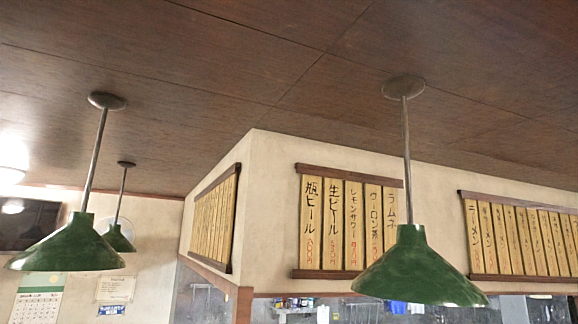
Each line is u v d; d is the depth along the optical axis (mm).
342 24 556
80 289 2566
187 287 2887
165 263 2858
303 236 1053
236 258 1028
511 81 708
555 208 1669
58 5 550
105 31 611
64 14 571
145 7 541
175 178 2083
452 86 742
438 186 1390
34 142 1411
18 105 1001
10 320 2356
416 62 655
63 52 691
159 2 527
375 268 620
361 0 499
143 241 2825
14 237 2342
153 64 719
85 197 835
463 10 509
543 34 556
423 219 1311
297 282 1027
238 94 844
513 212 1533
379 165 1279
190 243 2041
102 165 1809
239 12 540
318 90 798
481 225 1420
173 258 2894
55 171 2066
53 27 609
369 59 654
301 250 1039
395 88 725
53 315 2459
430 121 948
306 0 505
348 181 1177
